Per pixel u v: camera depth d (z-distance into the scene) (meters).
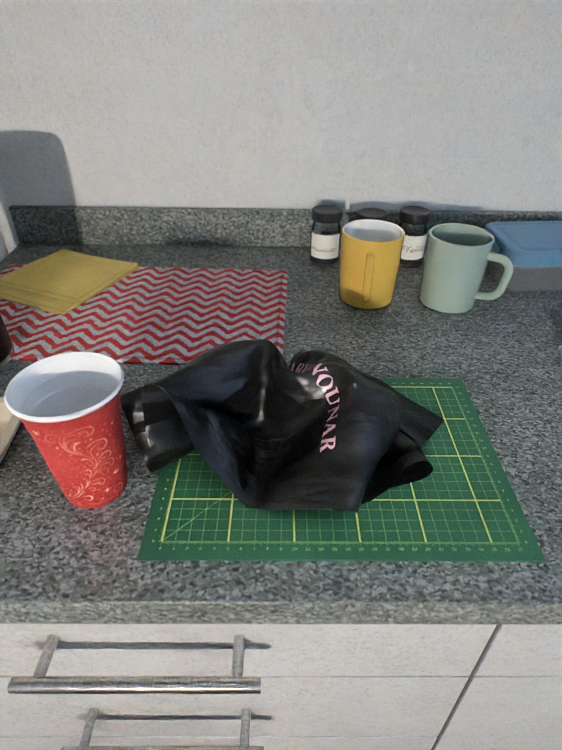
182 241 0.828
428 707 0.527
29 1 0.649
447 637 0.436
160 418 0.405
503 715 0.541
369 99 0.719
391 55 0.687
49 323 0.626
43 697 0.507
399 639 0.438
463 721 0.551
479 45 0.680
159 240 0.827
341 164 0.772
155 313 0.649
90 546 0.377
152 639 0.435
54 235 0.821
